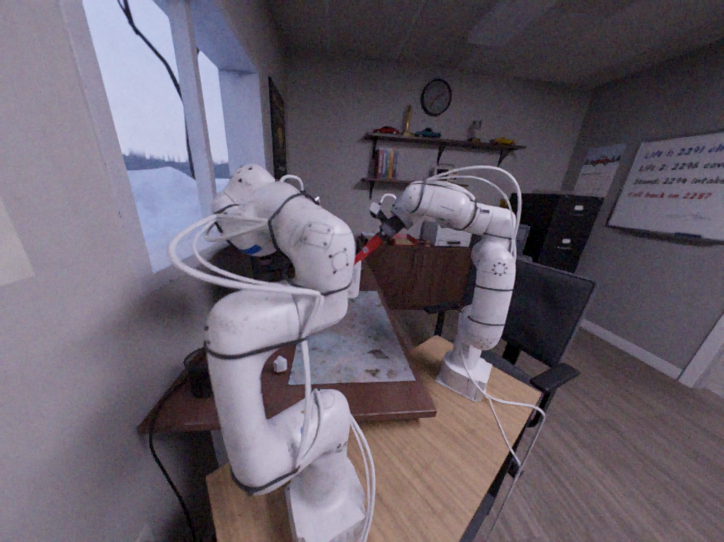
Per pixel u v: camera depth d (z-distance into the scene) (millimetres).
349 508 401
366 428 614
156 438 590
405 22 1645
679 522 987
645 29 1575
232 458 268
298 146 2322
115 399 474
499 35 1630
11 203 315
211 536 859
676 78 1836
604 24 1553
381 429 614
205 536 816
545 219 2260
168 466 636
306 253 252
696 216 1717
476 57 2011
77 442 403
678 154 1811
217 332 231
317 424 333
